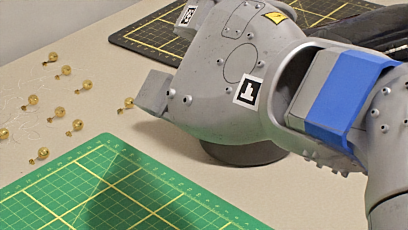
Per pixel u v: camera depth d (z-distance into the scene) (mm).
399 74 347
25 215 590
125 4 914
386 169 320
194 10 504
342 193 585
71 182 620
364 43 709
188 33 516
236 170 620
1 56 817
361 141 346
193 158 639
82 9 872
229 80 424
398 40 715
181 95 451
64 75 776
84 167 635
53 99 739
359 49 373
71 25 868
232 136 432
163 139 666
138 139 669
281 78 406
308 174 608
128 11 888
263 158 616
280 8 616
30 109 727
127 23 862
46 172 634
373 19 743
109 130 685
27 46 836
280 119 412
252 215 573
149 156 640
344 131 343
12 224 583
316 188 593
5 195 613
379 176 323
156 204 587
